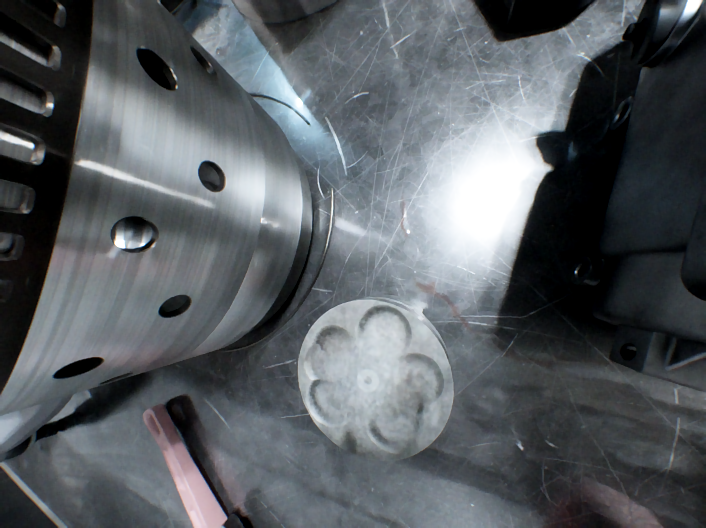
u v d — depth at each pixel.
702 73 0.067
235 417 0.206
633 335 0.079
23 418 0.227
